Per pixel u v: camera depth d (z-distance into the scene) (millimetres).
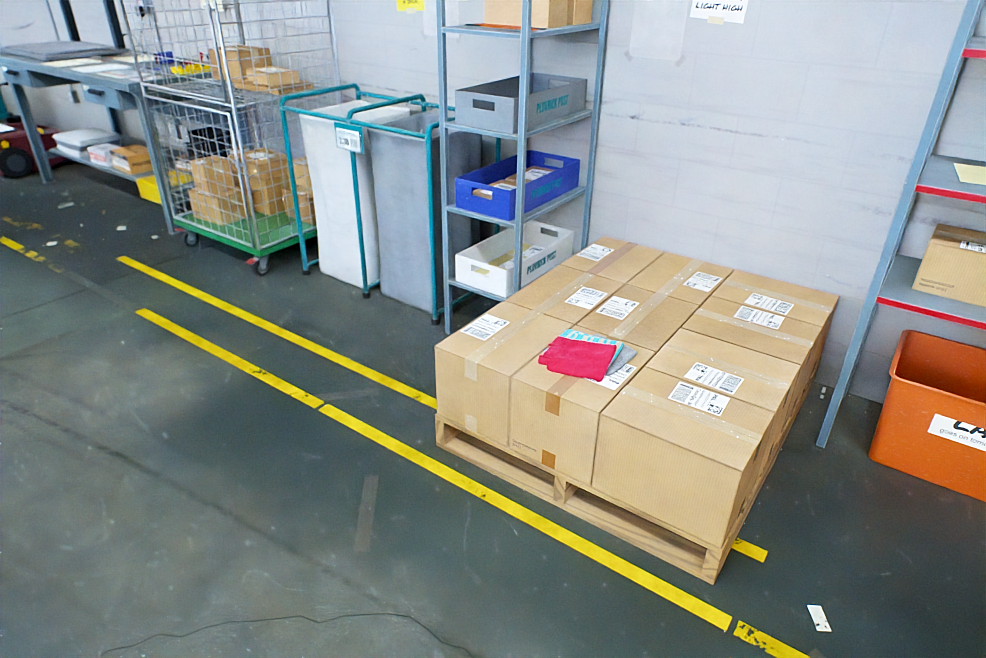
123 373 2692
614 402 1862
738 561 1899
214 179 3642
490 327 2225
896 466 2242
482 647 1651
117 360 2776
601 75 2683
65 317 3092
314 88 3496
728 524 1718
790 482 2189
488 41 2958
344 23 3413
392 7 3192
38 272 3514
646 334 2201
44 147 5048
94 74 3724
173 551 1900
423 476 2188
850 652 1654
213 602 1754
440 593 1789
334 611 1735
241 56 3490
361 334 2995
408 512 2046
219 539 1941
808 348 2138
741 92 2423
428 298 3125
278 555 1893
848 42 2168
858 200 2342
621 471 1858
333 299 3292
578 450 1928
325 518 2019
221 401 2535
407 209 3000
